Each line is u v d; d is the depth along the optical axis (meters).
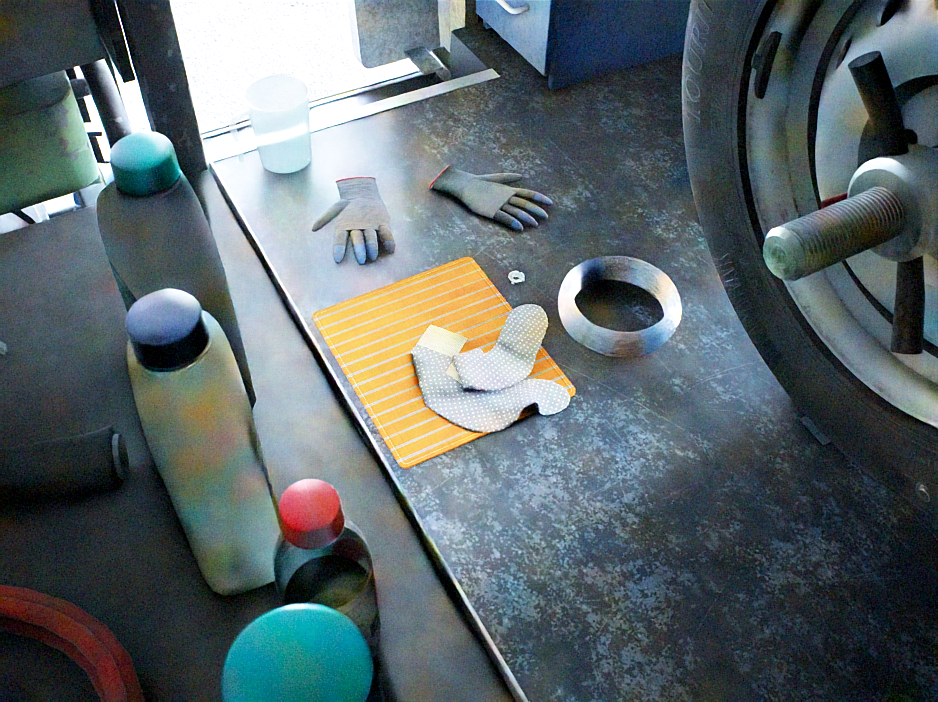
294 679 0.367
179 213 0.553
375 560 0.628
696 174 0.928
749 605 1.136
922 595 1.147
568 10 1.736
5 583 0.610
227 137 1.987
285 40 2.999
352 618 0.517
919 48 0.665
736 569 1.168
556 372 1.373
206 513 0.529
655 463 1.273
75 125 0.918
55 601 0.570
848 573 1.166
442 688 0.571
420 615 0.603
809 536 1.201
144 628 0.592
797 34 0.784
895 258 0.683
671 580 1.157
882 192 0.662
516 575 1.159
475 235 1.571
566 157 1.717
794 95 0.834
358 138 1.744
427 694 0.568
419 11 2.136
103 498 0.655
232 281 0.801
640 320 1.449
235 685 0.365
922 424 0.791
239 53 2.944
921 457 0.791
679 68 1.924
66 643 0.564
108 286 0.794
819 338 0.873
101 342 0.752
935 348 0.810
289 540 0.471
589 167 1.699
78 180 0.950
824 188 0.802
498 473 1.258
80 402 0.711
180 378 0.457
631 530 1.204
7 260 0.813
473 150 1.726
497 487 1.244
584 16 1.765
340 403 0.716
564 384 1.358
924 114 0.714
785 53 0.797
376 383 1.353
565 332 1.430
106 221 0.583
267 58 2.920
